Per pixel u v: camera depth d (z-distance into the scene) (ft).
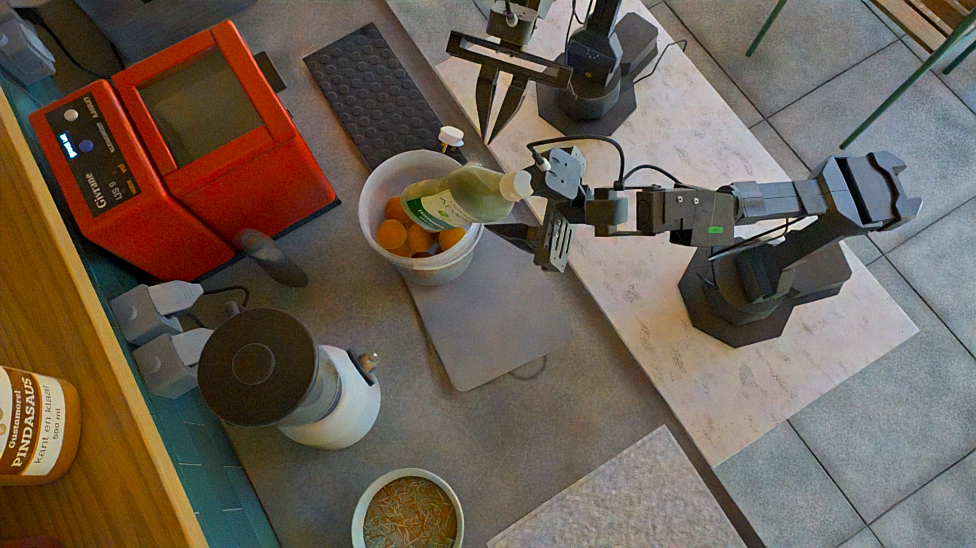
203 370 2.652
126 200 3.135
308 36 4.565
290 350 2.662
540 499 3.601
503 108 2.574
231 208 3.525
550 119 4.478
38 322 1.744
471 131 4.302
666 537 3.511
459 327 3.890
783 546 6.264
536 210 4.311
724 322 4.016
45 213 1.841
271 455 3.719
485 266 4.000
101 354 1.712
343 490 3.649
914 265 7.049
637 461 3.632
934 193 7.289
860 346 3.976
